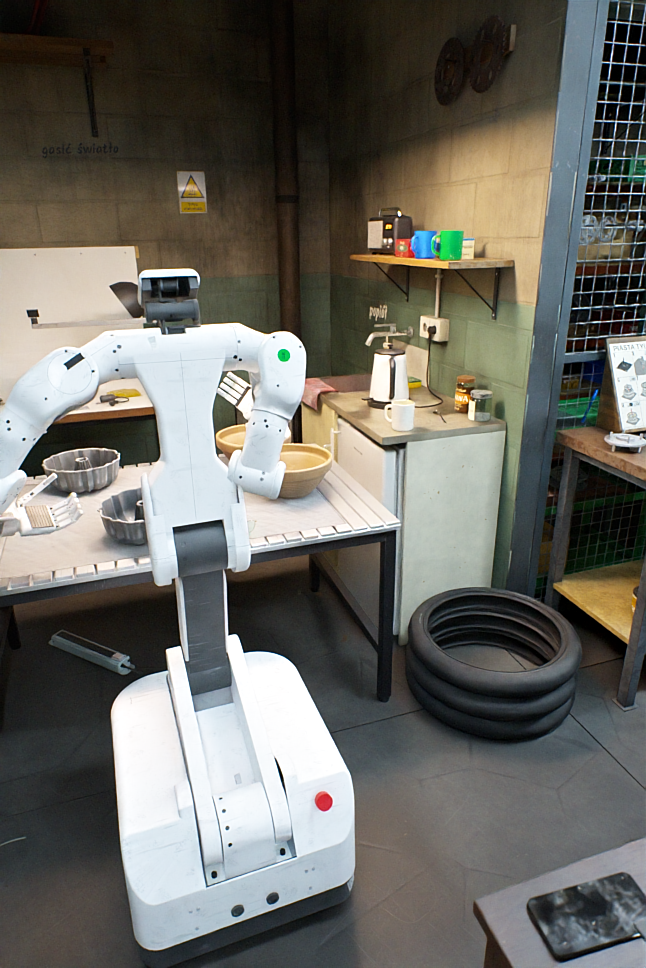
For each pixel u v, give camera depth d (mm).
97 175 3315
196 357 1346
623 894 804
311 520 1972
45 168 3231
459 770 1934
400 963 1427
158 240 3515
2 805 1839
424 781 1898
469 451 2304
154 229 3488
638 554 2758
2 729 2123
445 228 2546
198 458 1397
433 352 2775
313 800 1435
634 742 2029
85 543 1847
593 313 4354
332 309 3928
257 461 1423
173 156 3396
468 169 2341
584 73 1860
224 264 3669
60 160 3240
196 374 1354
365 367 3538
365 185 3223
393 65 2784
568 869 846
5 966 1433
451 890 1583
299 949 1458
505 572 2458
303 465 2262
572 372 4716
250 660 1845
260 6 3287
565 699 2036
